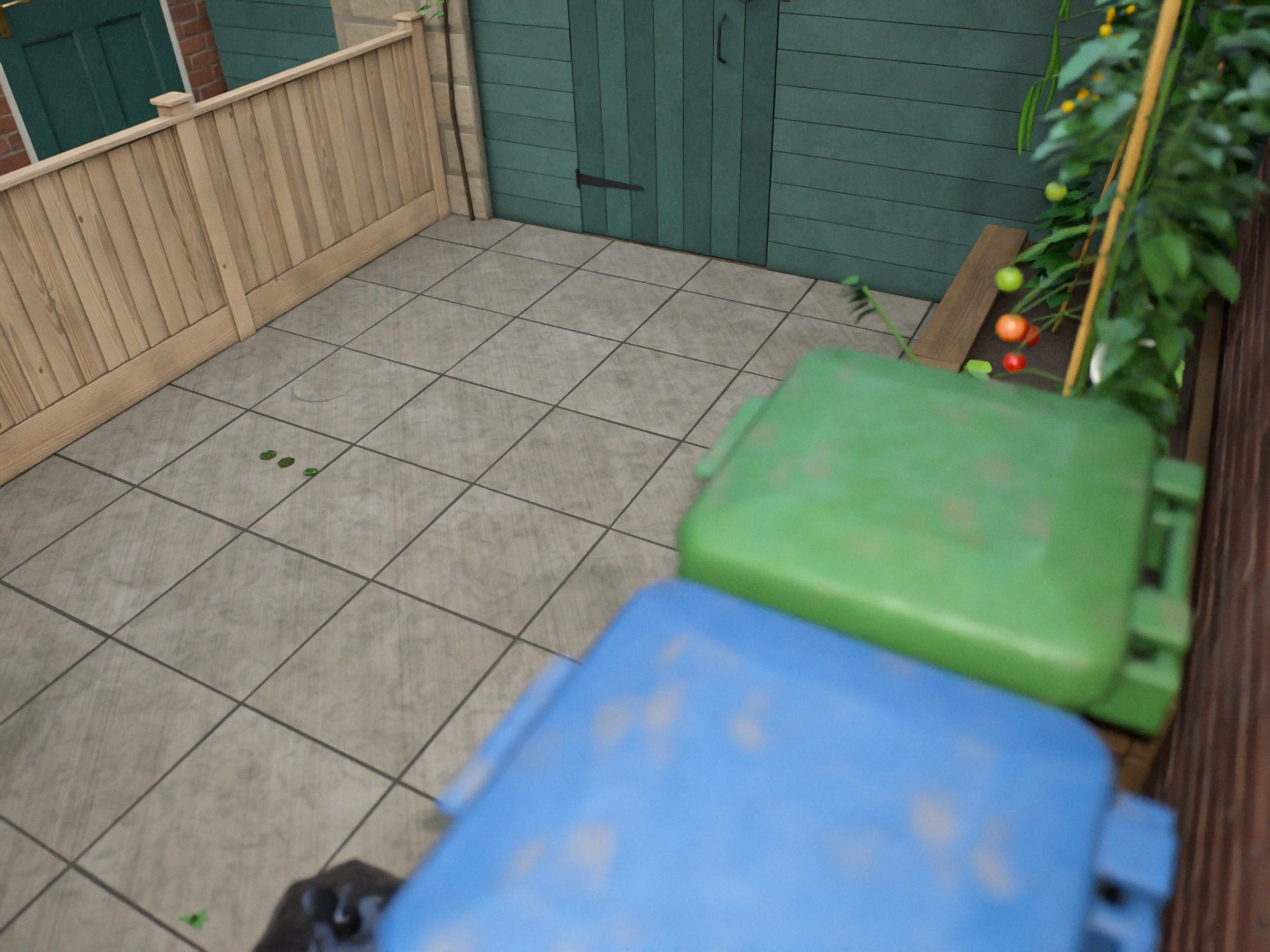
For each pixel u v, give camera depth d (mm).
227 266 3469
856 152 3514
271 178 3553
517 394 3267
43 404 3000
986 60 3144
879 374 1332
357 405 3244
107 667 2345
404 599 2501
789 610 1078
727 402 3180
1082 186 2641
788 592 1064
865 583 1028
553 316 3693
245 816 2003
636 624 987
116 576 2608
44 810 2027
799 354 3408
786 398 1310
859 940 709
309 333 3656
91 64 4290
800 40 3394
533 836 790
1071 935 727
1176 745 1603
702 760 840
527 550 2636
